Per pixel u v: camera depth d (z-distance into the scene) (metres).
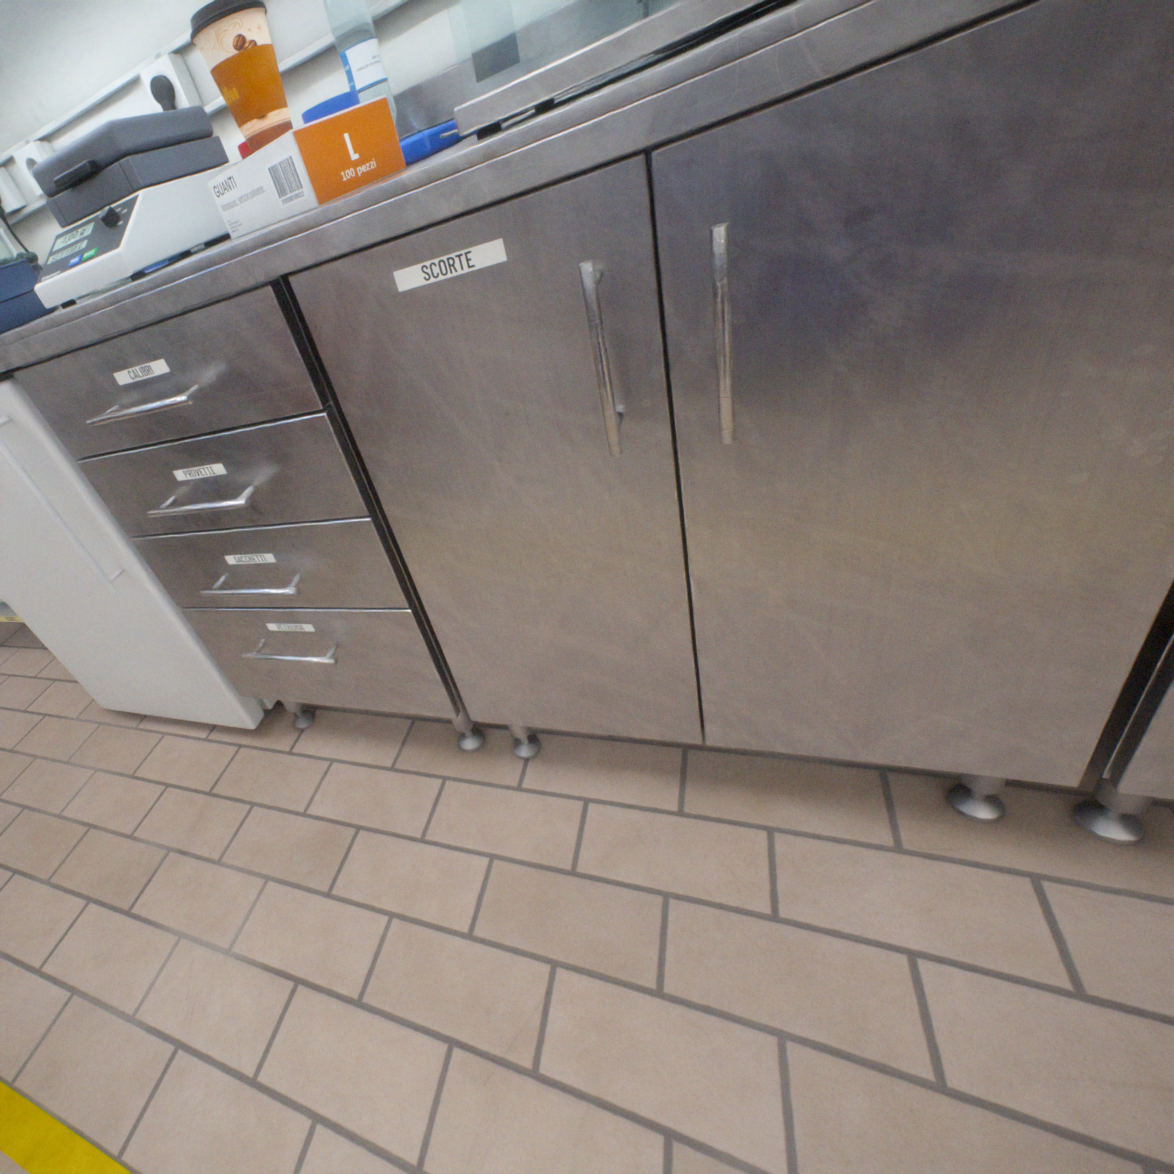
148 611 1.165
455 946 0.882
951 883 0.759
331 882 1.028
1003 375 0.461
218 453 0.820
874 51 0.374
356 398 0.683
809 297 0.471
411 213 0.522
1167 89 0.361
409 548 0.802
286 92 1.040
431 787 1.113
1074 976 0.671
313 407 0.713
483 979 0.837
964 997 0.681
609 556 0.693
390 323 0.610
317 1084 0.806
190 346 0.722
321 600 0.943
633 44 0.488
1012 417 0.476
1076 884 0.728
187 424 0.807
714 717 0.793
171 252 0.848
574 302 0.534
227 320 0.679
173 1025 0.928
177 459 0.859
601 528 0.673
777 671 0.708
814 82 0.415
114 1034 0.949
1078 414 0.462
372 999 0.863
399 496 0.751
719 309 0.459
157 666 1.304
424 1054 0.792
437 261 0.555
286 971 0.934
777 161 0.429
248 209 0.721
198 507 0.842
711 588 0.670
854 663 0.664
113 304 0.704
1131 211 0.392
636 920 0.832
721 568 0.649
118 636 1.282
